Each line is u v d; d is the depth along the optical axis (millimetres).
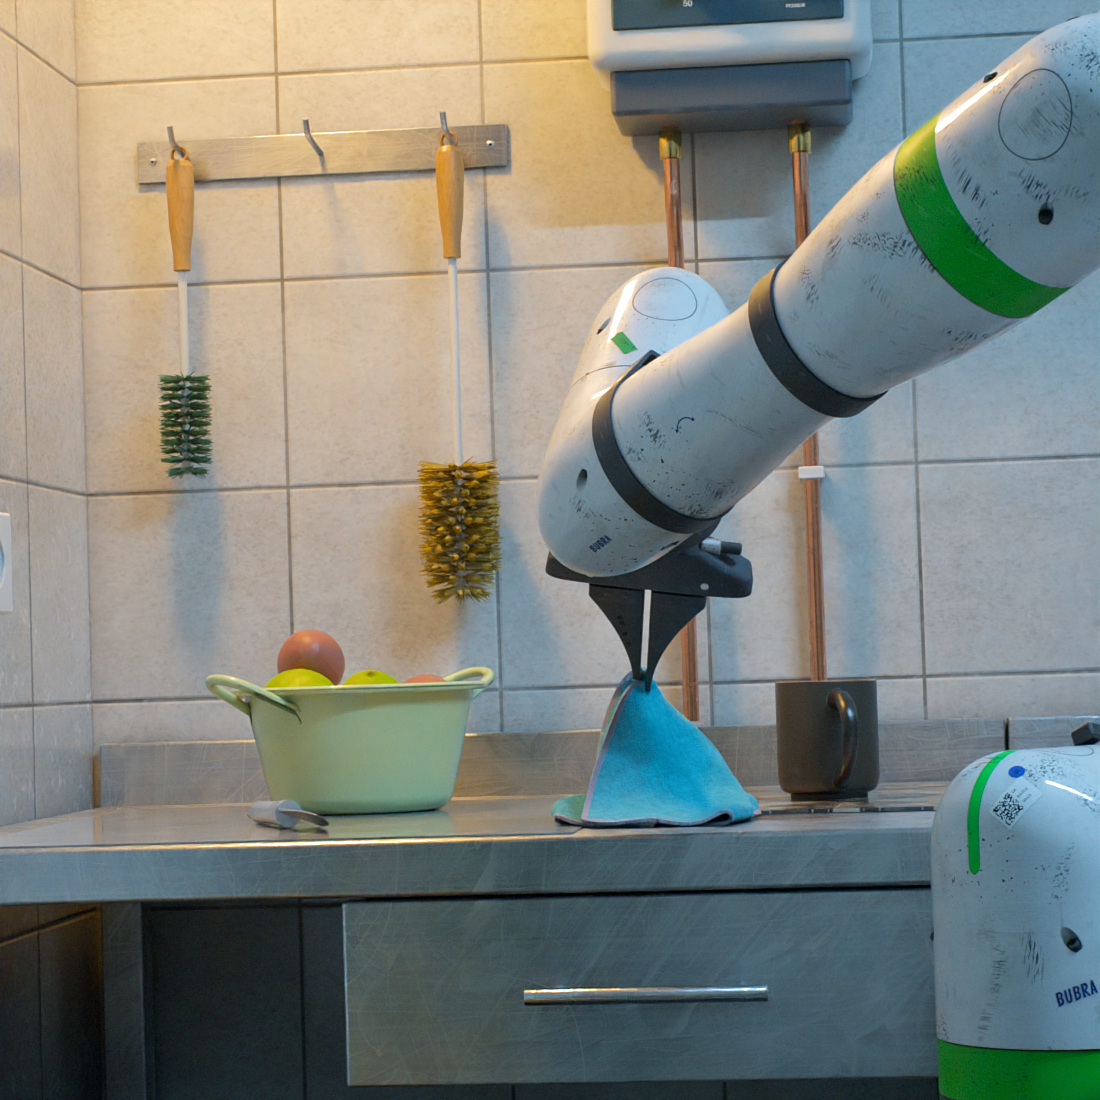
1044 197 1541
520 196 2757
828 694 2345
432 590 2753
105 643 2786
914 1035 2005
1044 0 2709
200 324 2787
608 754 2148
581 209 2750
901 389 2711
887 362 1658
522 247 2755
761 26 2606
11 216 2575
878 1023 2008
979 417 2702
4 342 2540
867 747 2356
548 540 1844
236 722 2769
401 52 2774
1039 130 1529
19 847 2090
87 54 2808
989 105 1559
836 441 2716
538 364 2749
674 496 1779
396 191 2770
